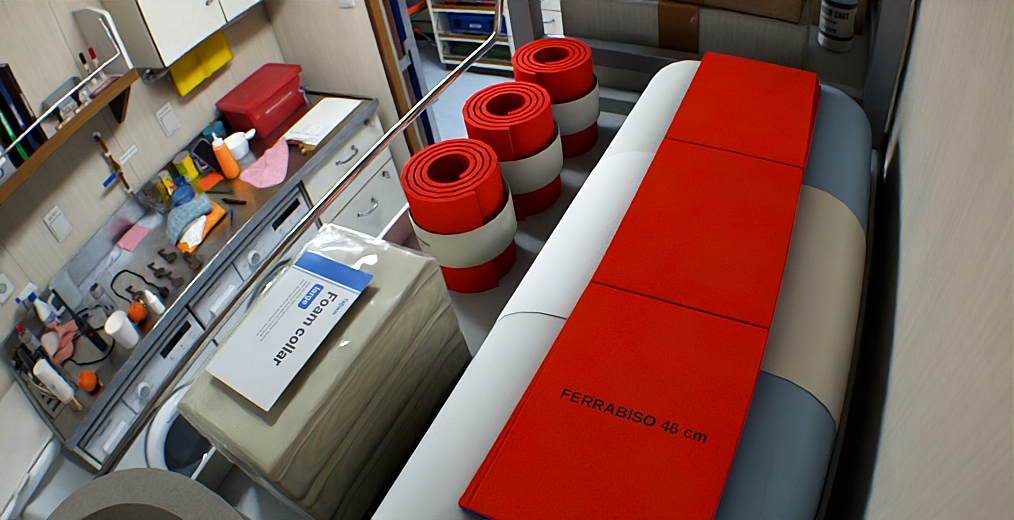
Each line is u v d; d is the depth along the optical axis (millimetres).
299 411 333
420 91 2408
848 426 410
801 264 365
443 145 515
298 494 329
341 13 2102
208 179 2062
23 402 1438
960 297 223
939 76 336
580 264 390
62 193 1631
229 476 434
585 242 403
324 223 2204
